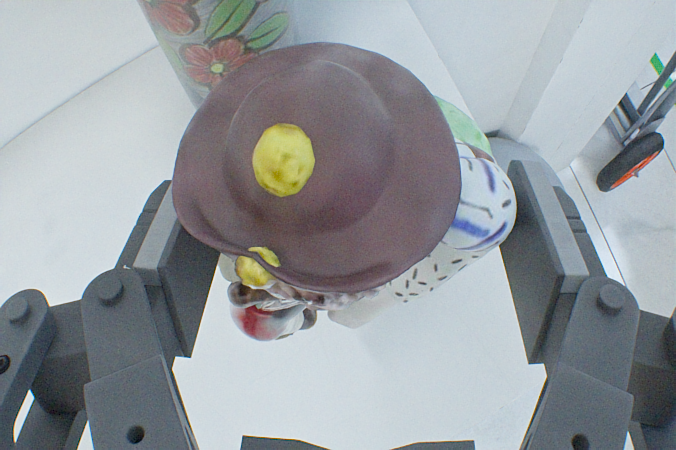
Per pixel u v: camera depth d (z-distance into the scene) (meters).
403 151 0.061
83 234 0.283
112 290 0.076
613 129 1.042
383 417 0.251
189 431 0.070
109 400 0.057
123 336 0.071
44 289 0.275
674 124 1.158
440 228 0.060
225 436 0.250
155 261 0.085
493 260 0.270
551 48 0.570
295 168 0.052
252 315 0.133
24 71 0.267
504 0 0.470
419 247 0.058
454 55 0.528
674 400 0.072
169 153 0.294
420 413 0.250
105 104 0.307
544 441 0.052
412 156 0.062
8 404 0.061
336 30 0.312
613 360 0.066
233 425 0.252
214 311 0.268
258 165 0.053
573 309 0.074
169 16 0.191
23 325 0.071
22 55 0.255
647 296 1.042
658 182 1.116
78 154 0.298
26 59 0.260
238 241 0.059
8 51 0.245
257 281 0.054
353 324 0.130
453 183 0.062
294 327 0.166
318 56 0.068
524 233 0.101
